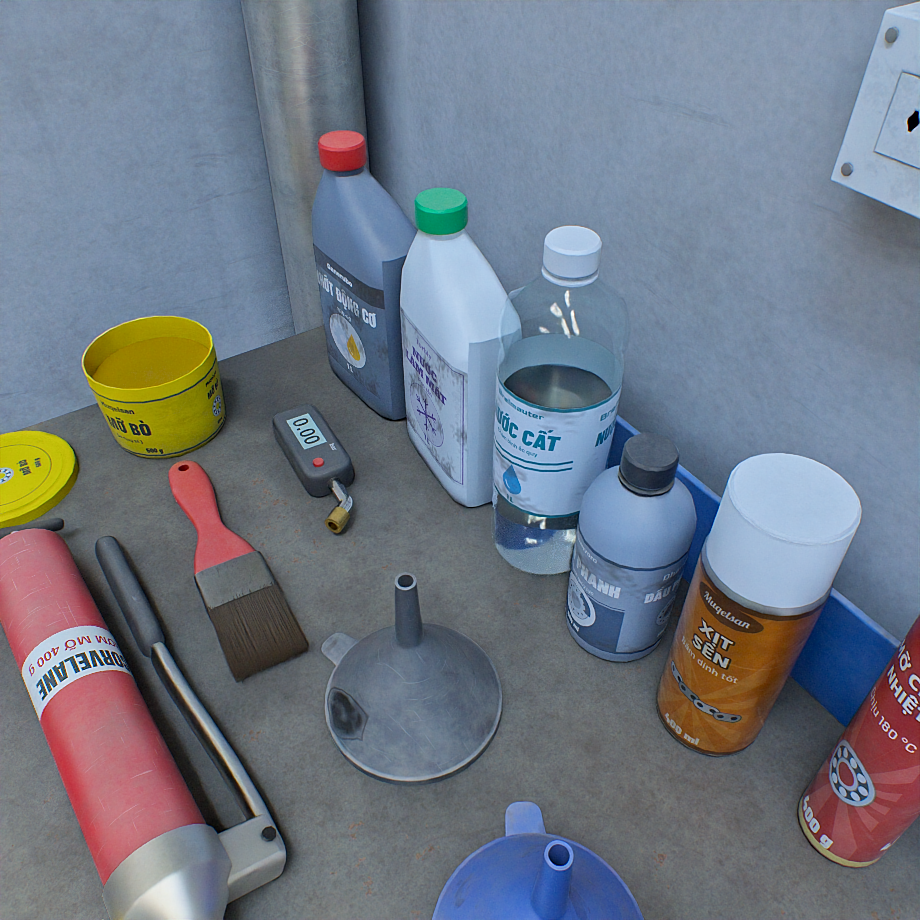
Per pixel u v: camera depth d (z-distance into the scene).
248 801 0.461
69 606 0.521
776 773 0.495
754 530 0.377
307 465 0.657
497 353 0.557
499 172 0.658
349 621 0.577
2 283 0.768
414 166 0.772
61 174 0.742
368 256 0.627
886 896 0.444
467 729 0.495
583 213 0.589
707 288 0.515
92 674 0.482
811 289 0.450
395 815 0.477
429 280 0.564
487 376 0.565
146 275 0.842
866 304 0.424
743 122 0.446
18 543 0.556
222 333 0.932
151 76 0.736
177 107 0.763
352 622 0.576
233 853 0.431
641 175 0.526
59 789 0.489
